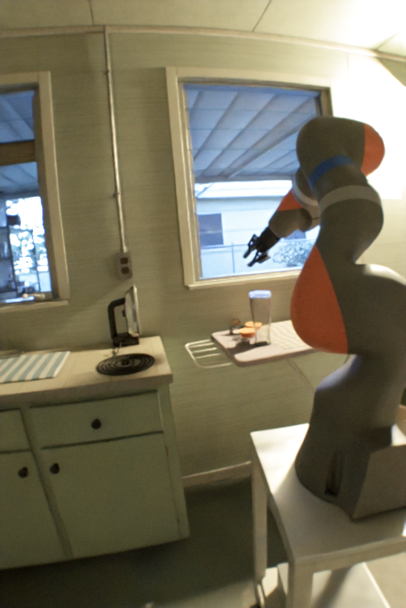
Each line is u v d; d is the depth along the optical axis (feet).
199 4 3.568
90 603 3.161
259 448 2.374
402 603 2.794
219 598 3.165
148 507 3.518
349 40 4.423
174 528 3.647
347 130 2.061
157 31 3.947
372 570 3.231
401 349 1.567
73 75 3.866
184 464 5.109
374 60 4.747
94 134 4.062
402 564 3.225
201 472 5.205
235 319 4.893
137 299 4.536
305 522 1.617
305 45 4.461
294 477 1.999
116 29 3.823
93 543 3.447
